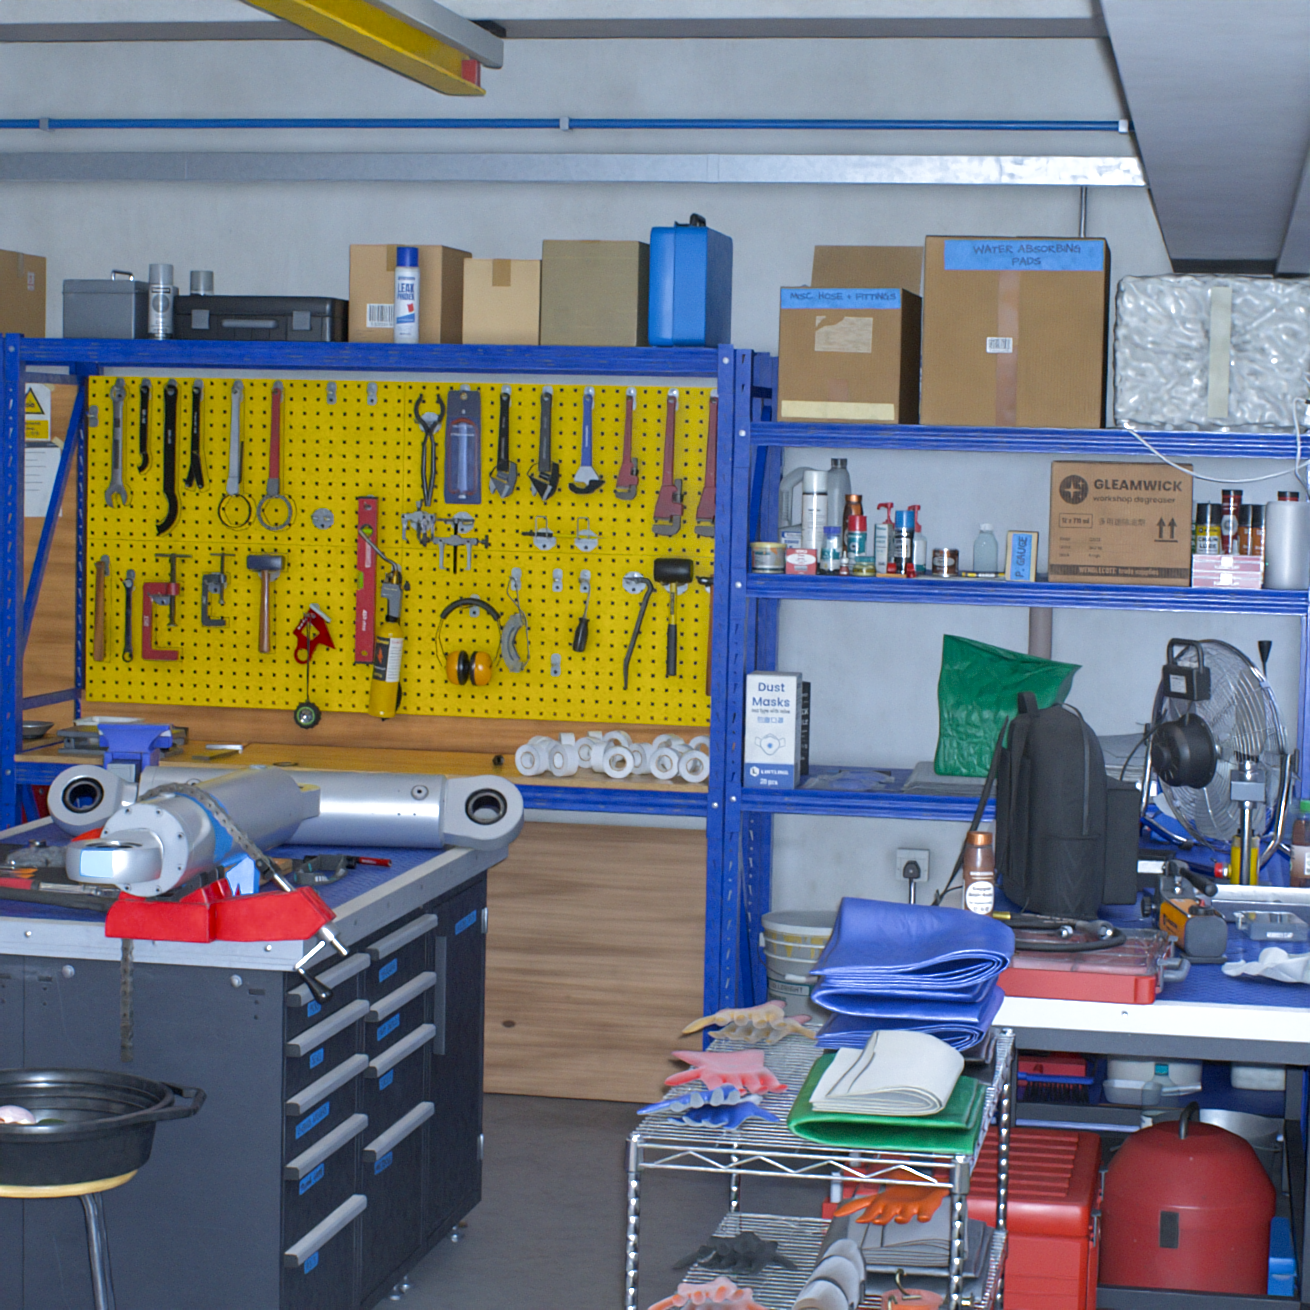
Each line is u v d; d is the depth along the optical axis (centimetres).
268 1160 512.0
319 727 823.5
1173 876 554.8
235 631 826.2
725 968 751.5
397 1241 588.9
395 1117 584.3
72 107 833.7
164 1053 514.3
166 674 829.0
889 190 792.3
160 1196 516.2
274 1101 511.0
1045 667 751.4
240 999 511.0
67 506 833.1
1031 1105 716.2
